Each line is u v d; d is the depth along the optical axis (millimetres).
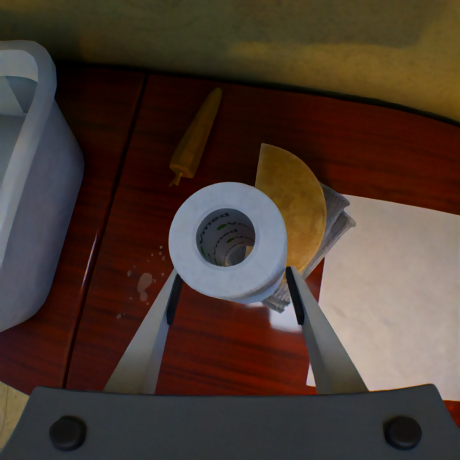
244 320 366
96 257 403
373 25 297
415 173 382
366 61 353
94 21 371
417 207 374
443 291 353
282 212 306
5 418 1208
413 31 284
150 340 105
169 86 431
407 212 374
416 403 53
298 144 401
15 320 334
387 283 361
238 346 362
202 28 361
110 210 407
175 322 372
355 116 402
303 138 402
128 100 432
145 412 55
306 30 331
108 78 442
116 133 424
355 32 315
